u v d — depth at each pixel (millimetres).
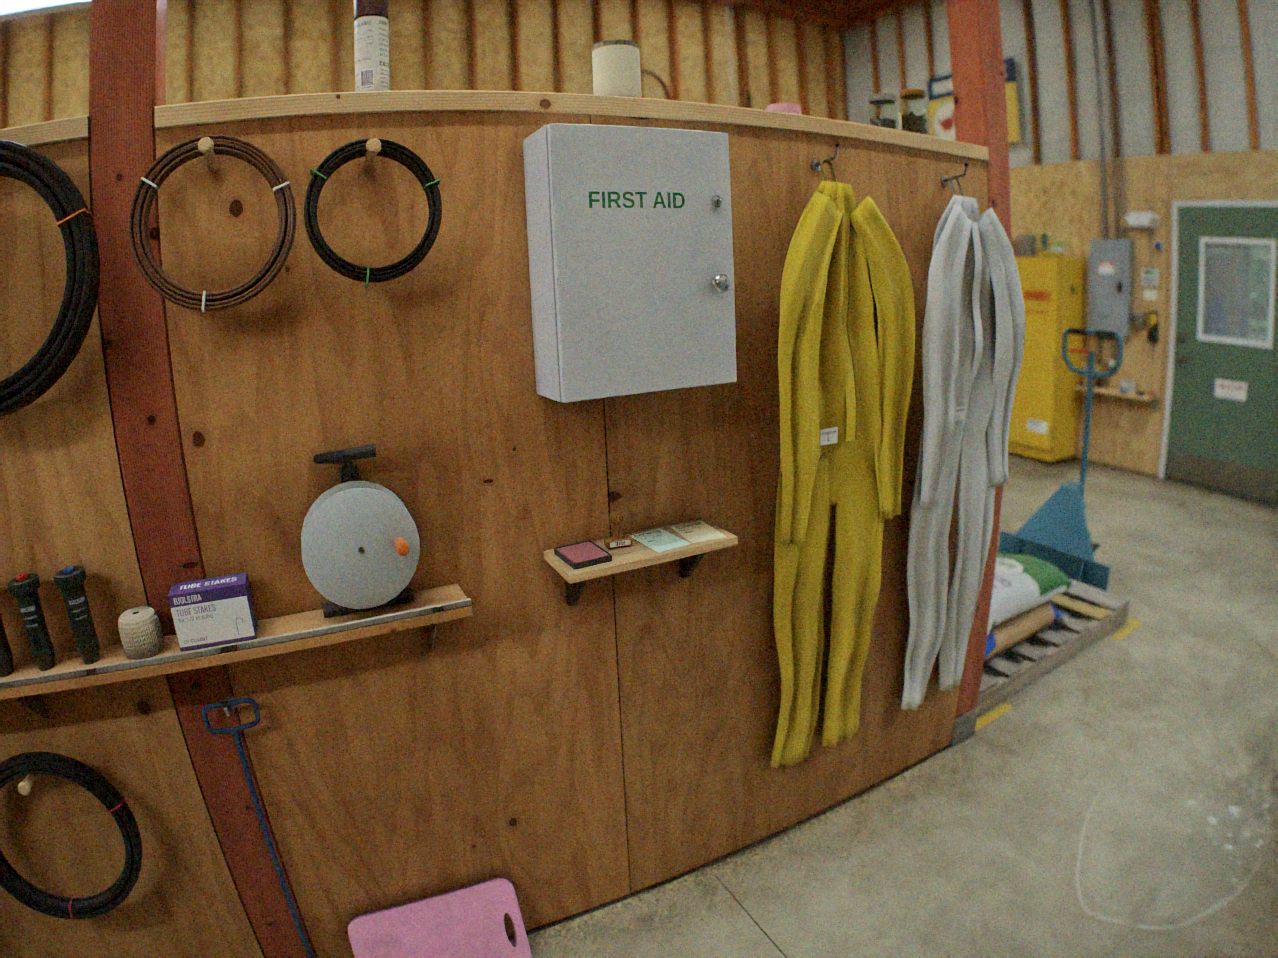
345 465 1216
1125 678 2440
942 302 1632
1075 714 2282
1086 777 1948
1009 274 1760
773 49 6977
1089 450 5528
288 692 1267
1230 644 2515
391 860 1418
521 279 1331
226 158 1064
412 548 1241
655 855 1734
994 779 2029
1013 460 5717
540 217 1240
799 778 1909
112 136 969
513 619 1446
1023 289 5470
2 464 975
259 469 1183
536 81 6126
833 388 1594
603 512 1492
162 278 993
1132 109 4661
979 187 1823
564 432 1424
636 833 1691
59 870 1095
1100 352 5263
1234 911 1292
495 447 1368
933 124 6522
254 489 1185
